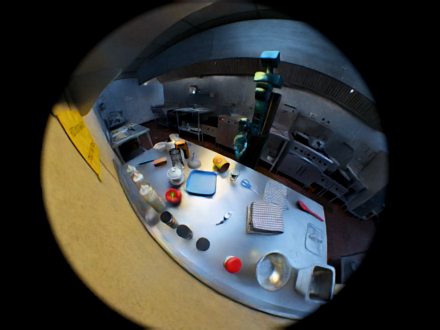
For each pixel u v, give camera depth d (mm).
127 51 104
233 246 321
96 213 84
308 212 422
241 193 526
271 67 396
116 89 2099
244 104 2116
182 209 430
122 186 365
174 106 3174
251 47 627
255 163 1094
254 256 286
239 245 324
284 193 524
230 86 1983
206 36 695
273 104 636
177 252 254
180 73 2151
